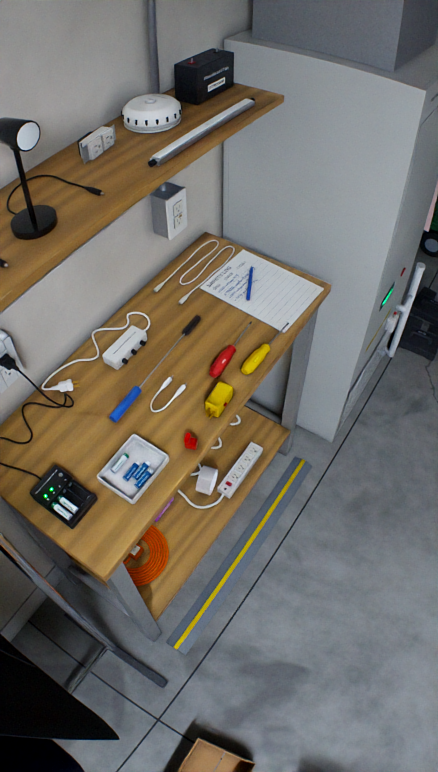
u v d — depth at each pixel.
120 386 1.270
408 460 2.165
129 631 1.724
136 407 1.234
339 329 1.746
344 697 1.577
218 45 1.238
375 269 1.494
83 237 0.814
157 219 1.374
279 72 1.221
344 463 2.159
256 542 1.938
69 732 0.738
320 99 1.217
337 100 1.193
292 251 1.632
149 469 1.114
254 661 1.667
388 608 1.778
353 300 1.624
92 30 0.877
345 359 1.827
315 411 2.133
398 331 2.357
